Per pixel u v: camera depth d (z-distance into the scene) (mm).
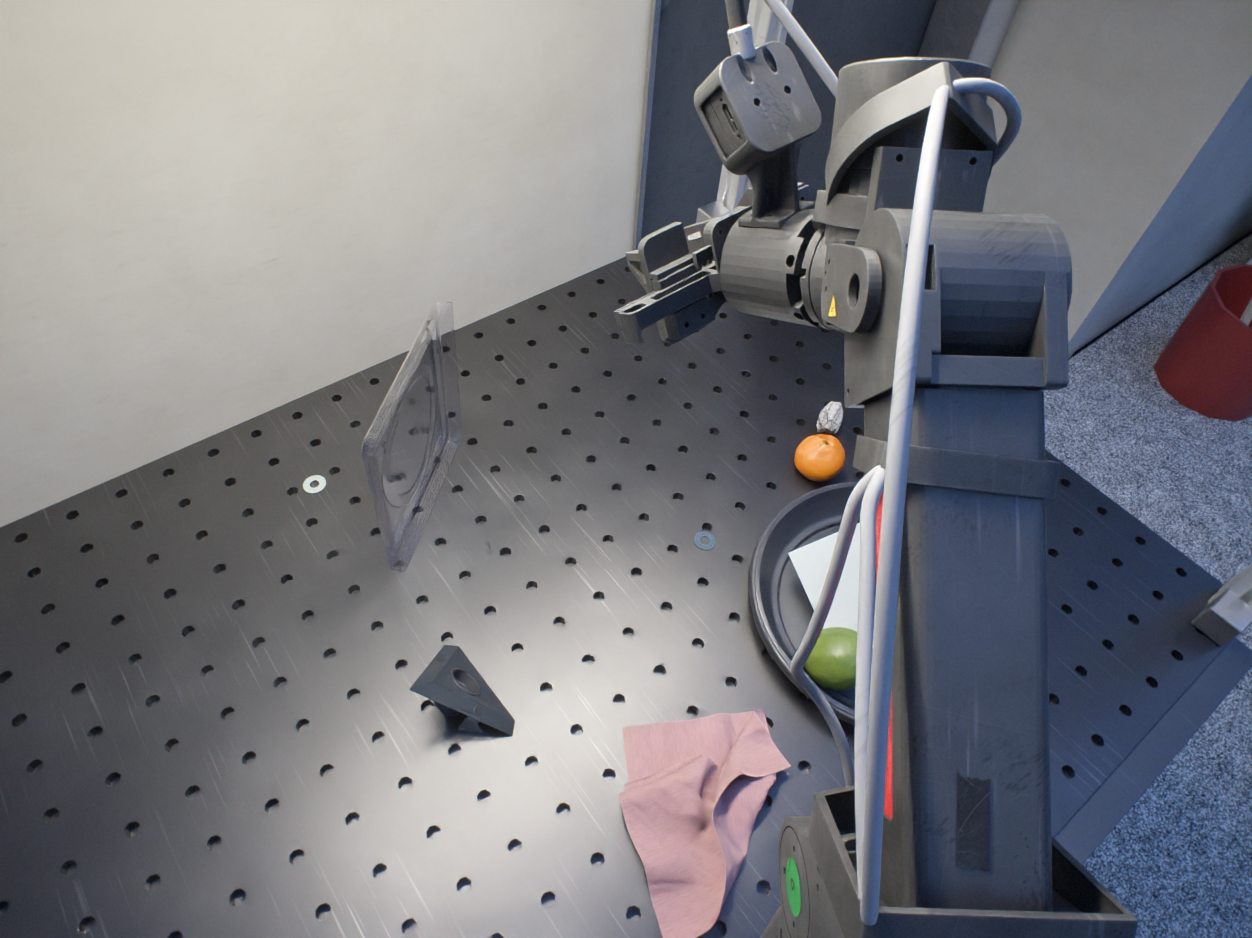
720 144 383
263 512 885
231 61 888
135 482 899
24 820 683
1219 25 1520
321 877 671
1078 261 1951
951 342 280
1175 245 2106
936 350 268
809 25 1594
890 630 205
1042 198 1951
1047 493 271
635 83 1263
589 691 783
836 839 285
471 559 865
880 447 277
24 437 1033
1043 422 277
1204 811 1471
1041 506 274
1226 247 2566
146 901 652
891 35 1777
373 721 752
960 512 271
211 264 1032
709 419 1009
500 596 840
